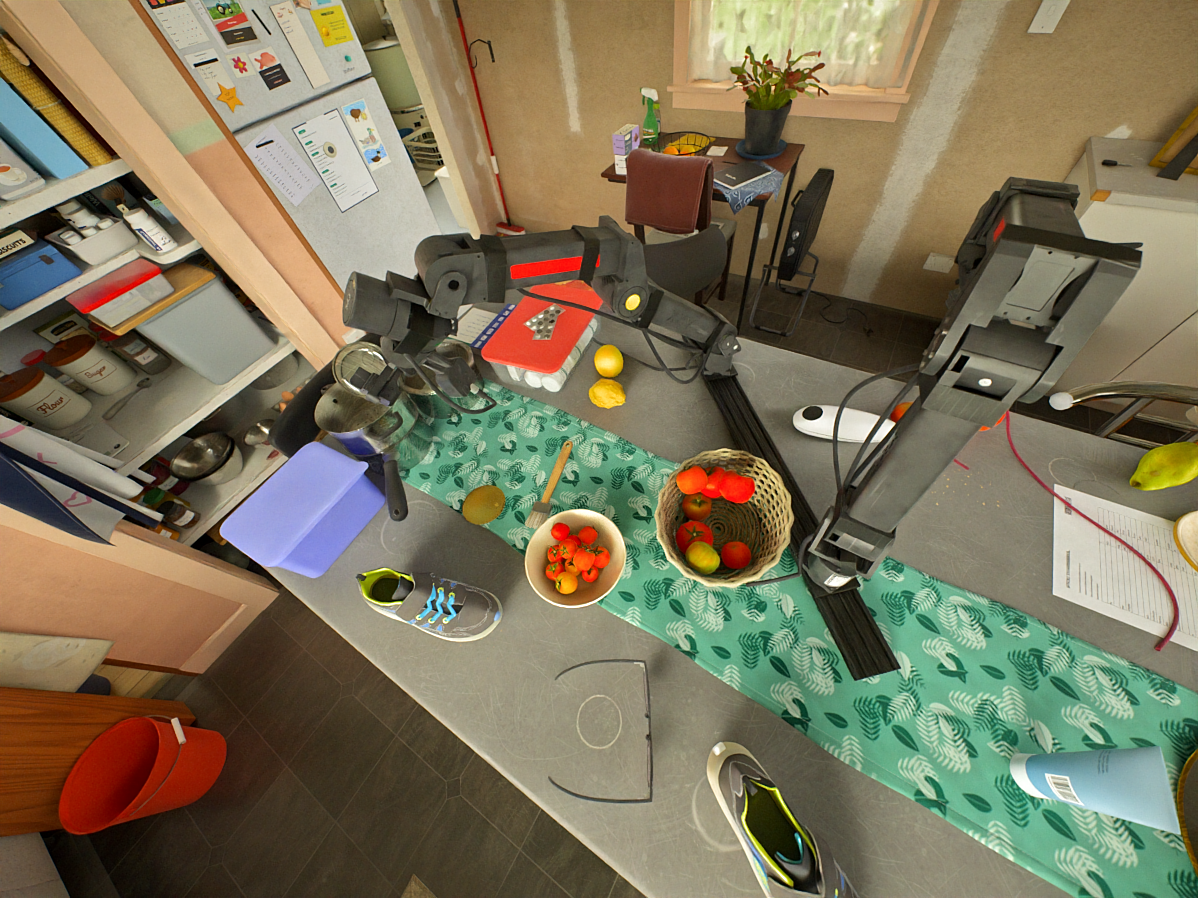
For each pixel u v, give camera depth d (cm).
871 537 50.0
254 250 121.7
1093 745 48.8
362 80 158.6
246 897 116.5
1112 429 82.5
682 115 211.4
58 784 116.8
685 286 135.4
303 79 142.5
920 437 40.7
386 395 55.5
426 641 64.8
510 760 54.7
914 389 82.6
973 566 62.2
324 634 158.4
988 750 49.8
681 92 202.9
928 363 36.6
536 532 68.5
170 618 139.6
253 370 145.5
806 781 50.2
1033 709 51.5
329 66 147.3
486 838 118.8
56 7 79.6
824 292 242.1
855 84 169.8
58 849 127.4
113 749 124.1
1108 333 152.6
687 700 56.4
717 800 50.1
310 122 148.6
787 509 62.6
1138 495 65.4
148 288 124.3
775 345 221.8
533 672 60.6
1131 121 140.8
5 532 100.5
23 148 94.2
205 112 103.9
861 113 175.0
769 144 185.0
